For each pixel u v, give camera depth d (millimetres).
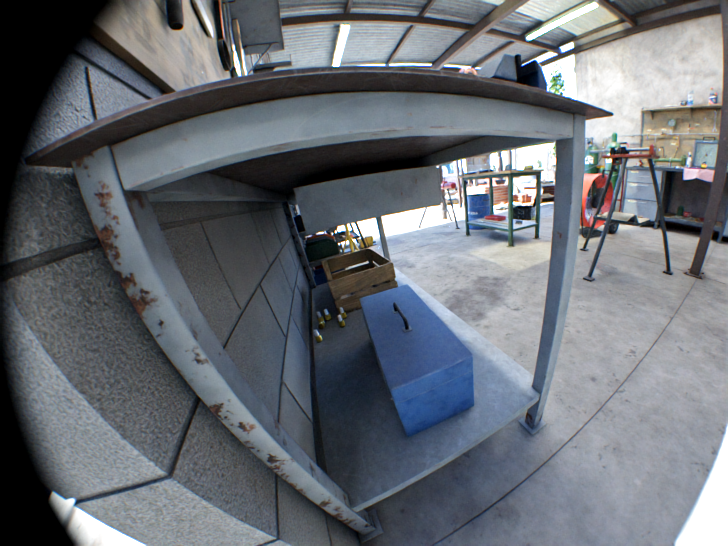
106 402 96
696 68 1657
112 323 122
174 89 228
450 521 498
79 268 96
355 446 538
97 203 101
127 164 107
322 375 790
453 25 2229
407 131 218
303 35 1934
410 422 529
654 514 388
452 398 558
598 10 1928
